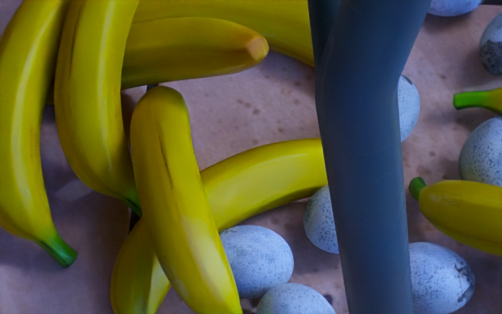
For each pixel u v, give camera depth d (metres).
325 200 0.794
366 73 0.334
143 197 0.757
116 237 0.827
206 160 0.856
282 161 0.812
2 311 0.801
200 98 0.881
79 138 0.797
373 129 0.355
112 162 0.801
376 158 0.366
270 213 0.835
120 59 0.814
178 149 0.773
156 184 0.754
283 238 0.826
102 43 0.800
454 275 0.770
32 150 0.801
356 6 0.319
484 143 0.813
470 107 0.859
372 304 0.436
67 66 0.799
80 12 0.805
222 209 0.799
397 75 0.338
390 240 0.405
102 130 0.796
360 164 0.367
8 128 0.792
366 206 0.385
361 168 0.368
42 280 0.812
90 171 0.802
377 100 0.344
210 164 0.854
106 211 0.836
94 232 0.829
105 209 0.837
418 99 0.832
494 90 0.855
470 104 0.856
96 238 0.827
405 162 0.854
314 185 0.818
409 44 0.328
